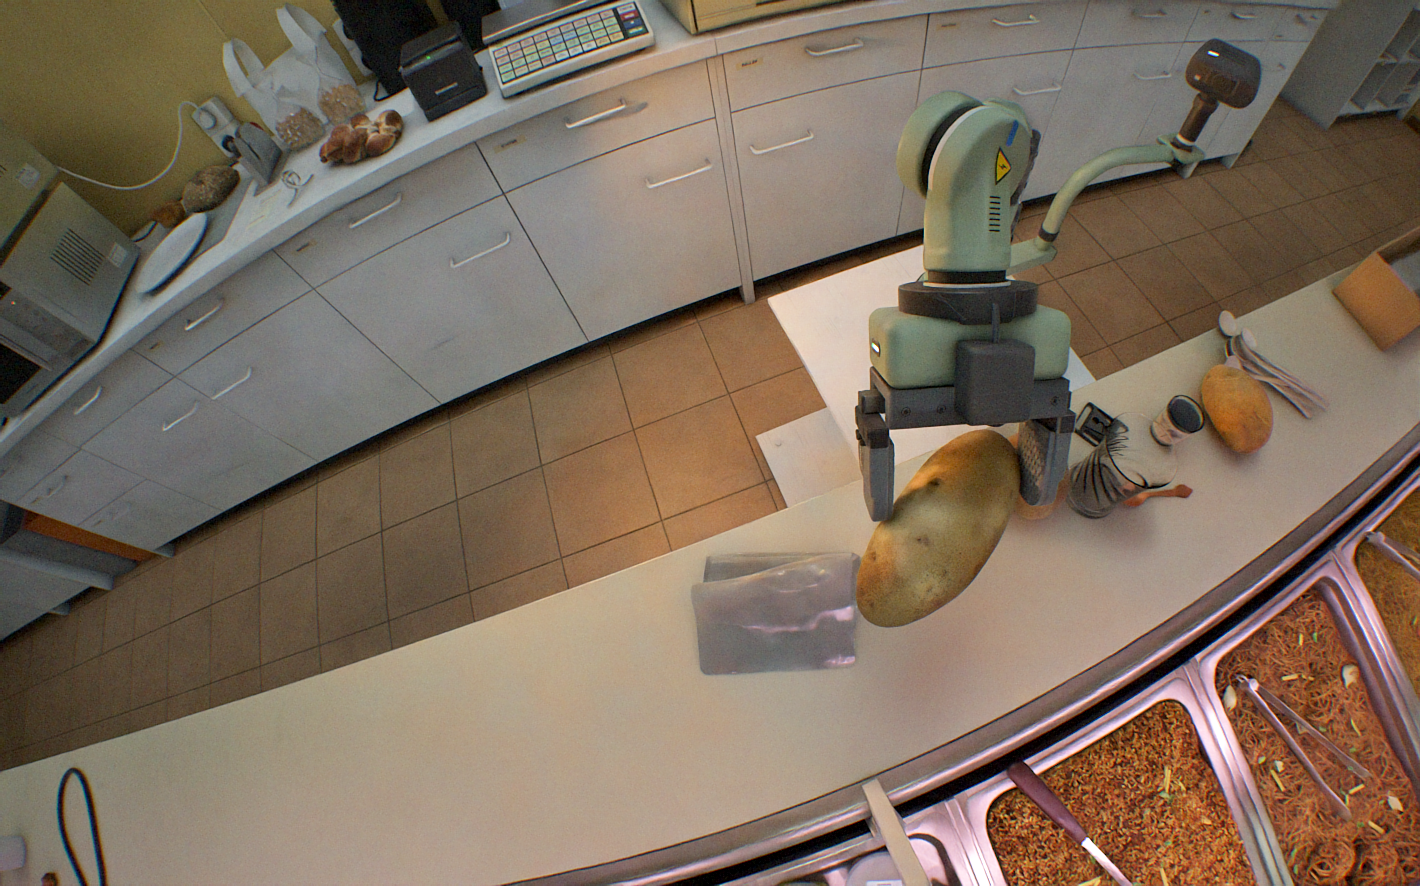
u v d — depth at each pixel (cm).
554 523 149.0
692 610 53.2
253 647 143.7
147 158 98.5
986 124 18.3
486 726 50.3
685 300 161.2
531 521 150.2
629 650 52.2
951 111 19.5
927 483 28.5
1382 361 52.2
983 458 28.0
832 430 148.2
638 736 48.5
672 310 171.6
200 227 95.9
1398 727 40.0
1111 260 164.1
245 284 96.0
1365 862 34.9
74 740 134.0
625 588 55.0
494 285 129.3
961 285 22.2
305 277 102.6
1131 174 168.4
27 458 94.5
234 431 130.0
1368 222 159.8
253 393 122.4
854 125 122.0
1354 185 170.8
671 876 42.5
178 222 101.4
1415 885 31.7
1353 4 139.3
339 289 109.8
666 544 142.2
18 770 51.3
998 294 20.8
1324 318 56.6
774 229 146.9
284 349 116.0
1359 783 40.2
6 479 94.5
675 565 55.4
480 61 103.6
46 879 41.2
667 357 168.0
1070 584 48.8
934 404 23.9
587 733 49.1
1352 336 54.7
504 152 99.2
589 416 162.6
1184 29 109.9
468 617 140.1
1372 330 53.3
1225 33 112.2
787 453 147.0
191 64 87.1
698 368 164.6
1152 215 171.7
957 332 22.4
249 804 48.0
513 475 157.4
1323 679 45.8
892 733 45.7
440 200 102.6
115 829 46.6
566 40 86.5
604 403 163.9
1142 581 47.5
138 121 89.5
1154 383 56.5
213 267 86.8
